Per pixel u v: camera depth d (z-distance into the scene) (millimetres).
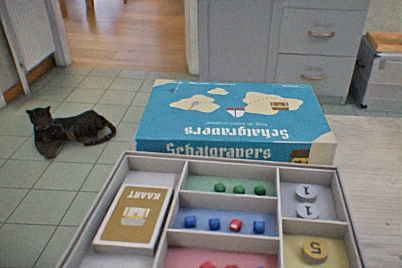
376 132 638
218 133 497
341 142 606
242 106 566
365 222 455
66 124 1856
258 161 444
